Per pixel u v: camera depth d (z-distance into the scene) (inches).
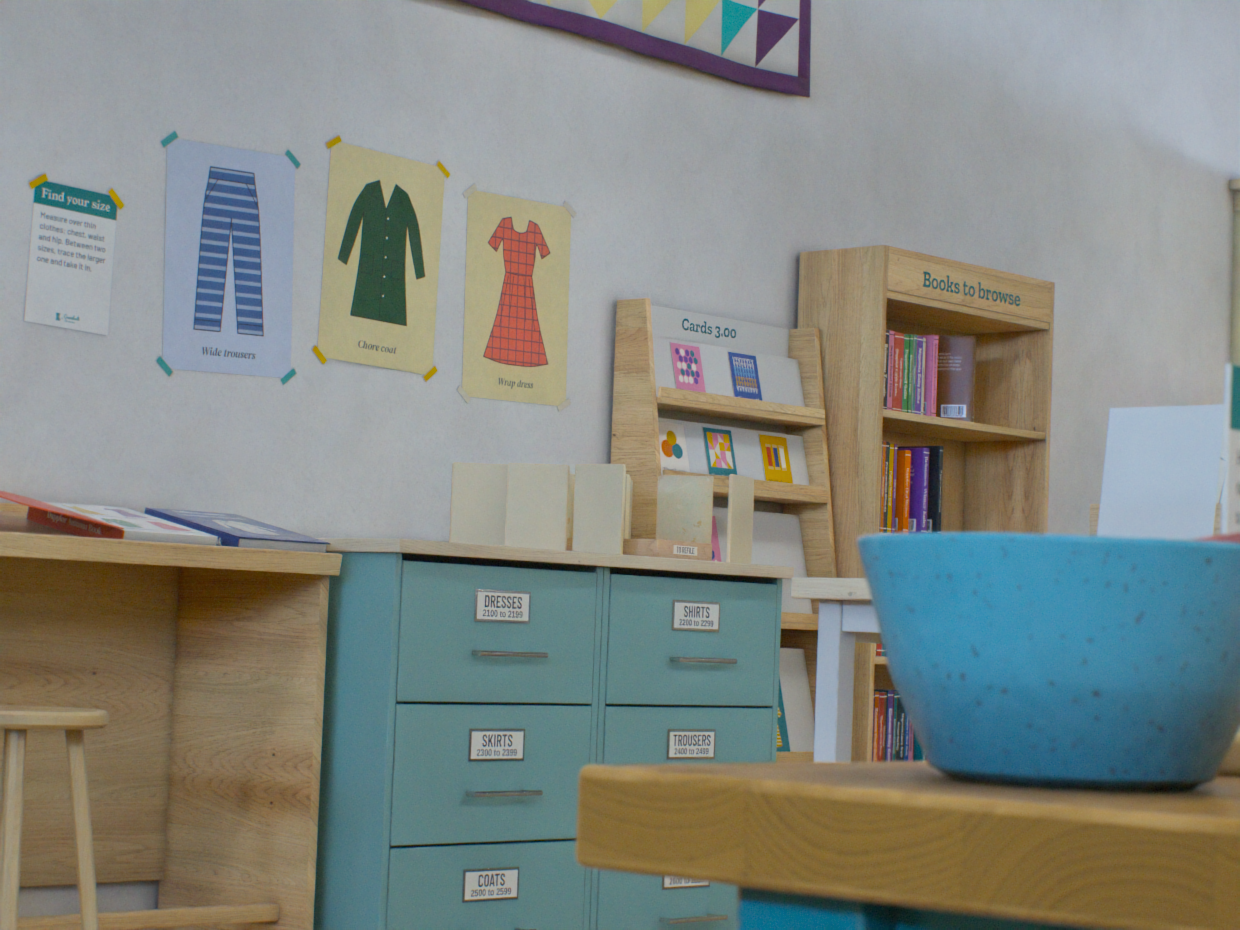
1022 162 322.56
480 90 255.67
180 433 228.77
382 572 213.87
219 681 222.21
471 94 254.78
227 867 219.75
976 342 311.67
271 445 236.12
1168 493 167.17
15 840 178.03
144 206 226.31
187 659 225.28
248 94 234.77
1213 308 354.86
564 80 264.20
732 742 242.91
